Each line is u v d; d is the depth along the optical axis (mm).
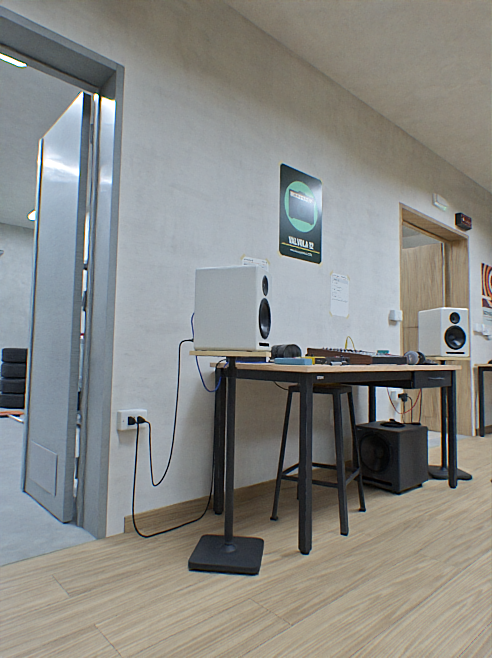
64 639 1204
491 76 3061
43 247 2482
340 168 3150
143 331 2038
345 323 3114
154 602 1392
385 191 3559
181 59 2247
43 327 2394
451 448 2702
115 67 1997
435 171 4200
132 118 2045
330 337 2990
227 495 1715
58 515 2054
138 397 2007
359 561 1698
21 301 6880
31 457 2400
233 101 2478
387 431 2587
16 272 6849
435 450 3797
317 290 2916
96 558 1684
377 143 3506
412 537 1936
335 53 2858
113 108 2000
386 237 3540
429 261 4896
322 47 2805
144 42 2105
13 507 2219
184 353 2186
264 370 1988
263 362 2381
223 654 1156
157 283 2099
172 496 2106
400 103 3404
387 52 2840
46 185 2511
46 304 2379
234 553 1677
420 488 2672
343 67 2994
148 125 2101
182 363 2176
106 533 1880
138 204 2048
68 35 1858
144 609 1353
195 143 2285
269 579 1549
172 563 1654
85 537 1869
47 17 1802
